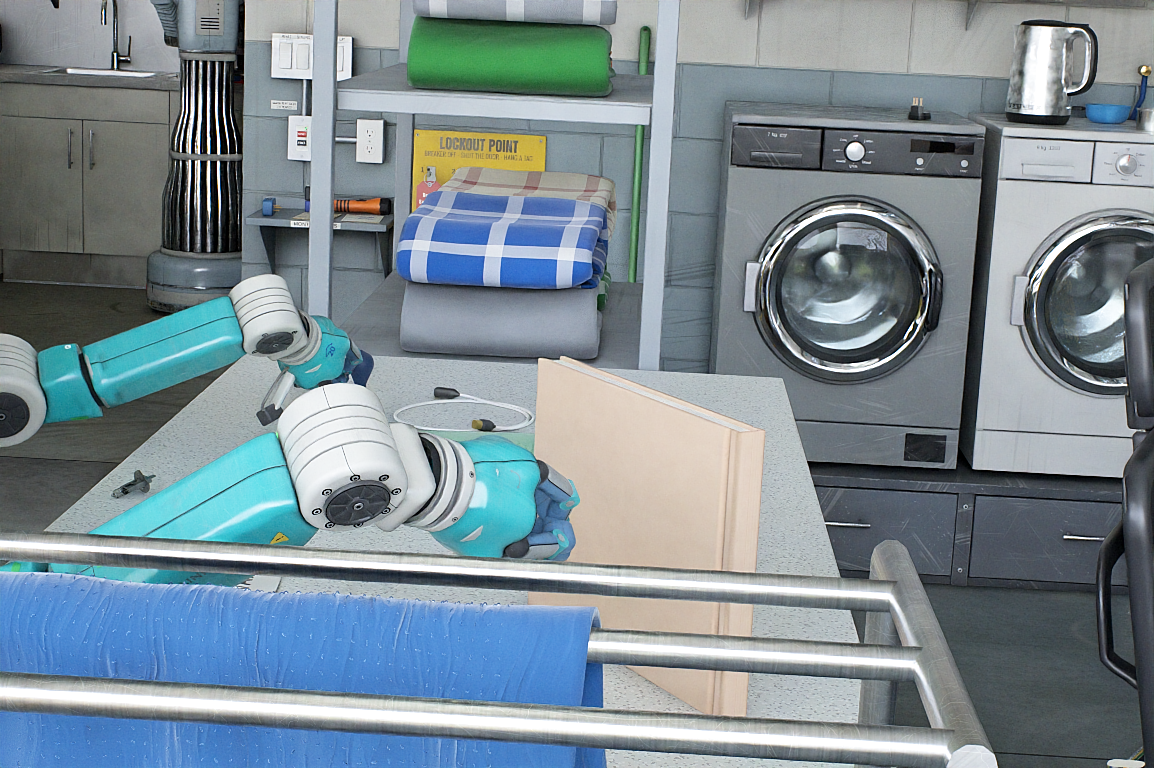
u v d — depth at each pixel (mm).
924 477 4782
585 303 2856
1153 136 4636
